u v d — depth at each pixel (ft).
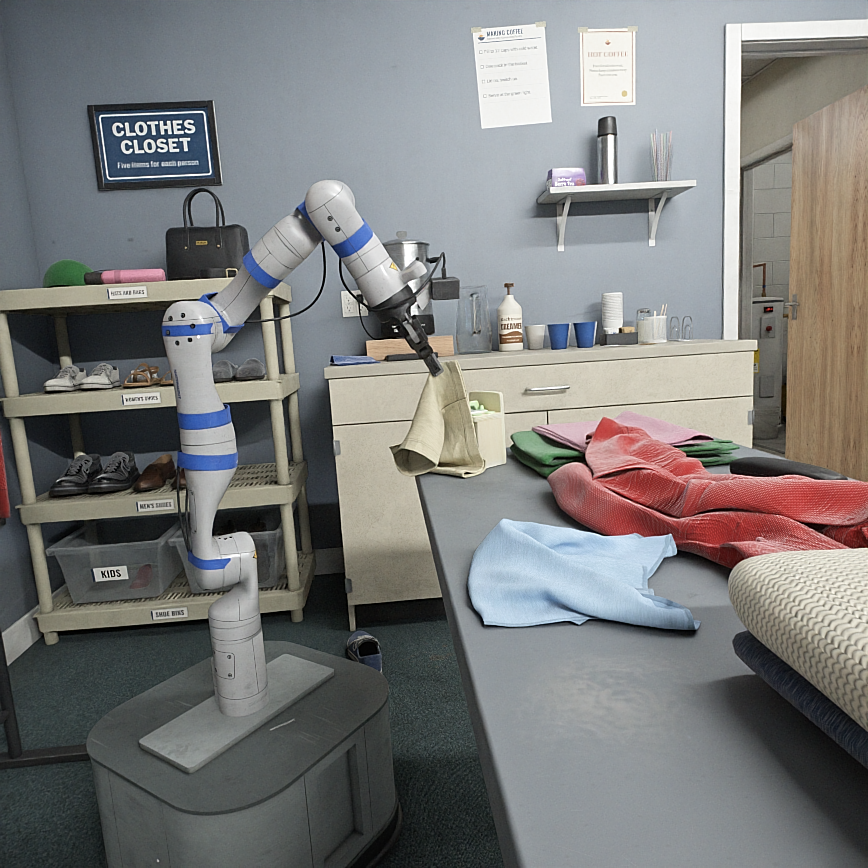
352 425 6.753
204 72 7.939
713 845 0.968
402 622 7.307
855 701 0.992
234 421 8.600
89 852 4.213
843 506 1.936
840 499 1.949
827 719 1.117
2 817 4.587
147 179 8.034
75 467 7.603
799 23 8.328
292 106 8.072
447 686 5.925
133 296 6.731
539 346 8.234
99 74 7.855
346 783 3.809
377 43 8.036
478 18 8.080
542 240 8.546
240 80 7.982
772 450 15.177
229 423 3.676
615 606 1.695
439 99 8.188
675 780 1.109
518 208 8.462
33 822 4.518
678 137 8.478
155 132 7.961
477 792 4.539
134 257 8.199
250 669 3.863
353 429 6.760
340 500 6.863
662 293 8.771
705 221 8.669
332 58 8.023
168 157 8.015
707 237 8.703
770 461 2.898
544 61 8.212
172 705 4.098
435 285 3.438
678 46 8.308
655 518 2.247
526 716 1.318
